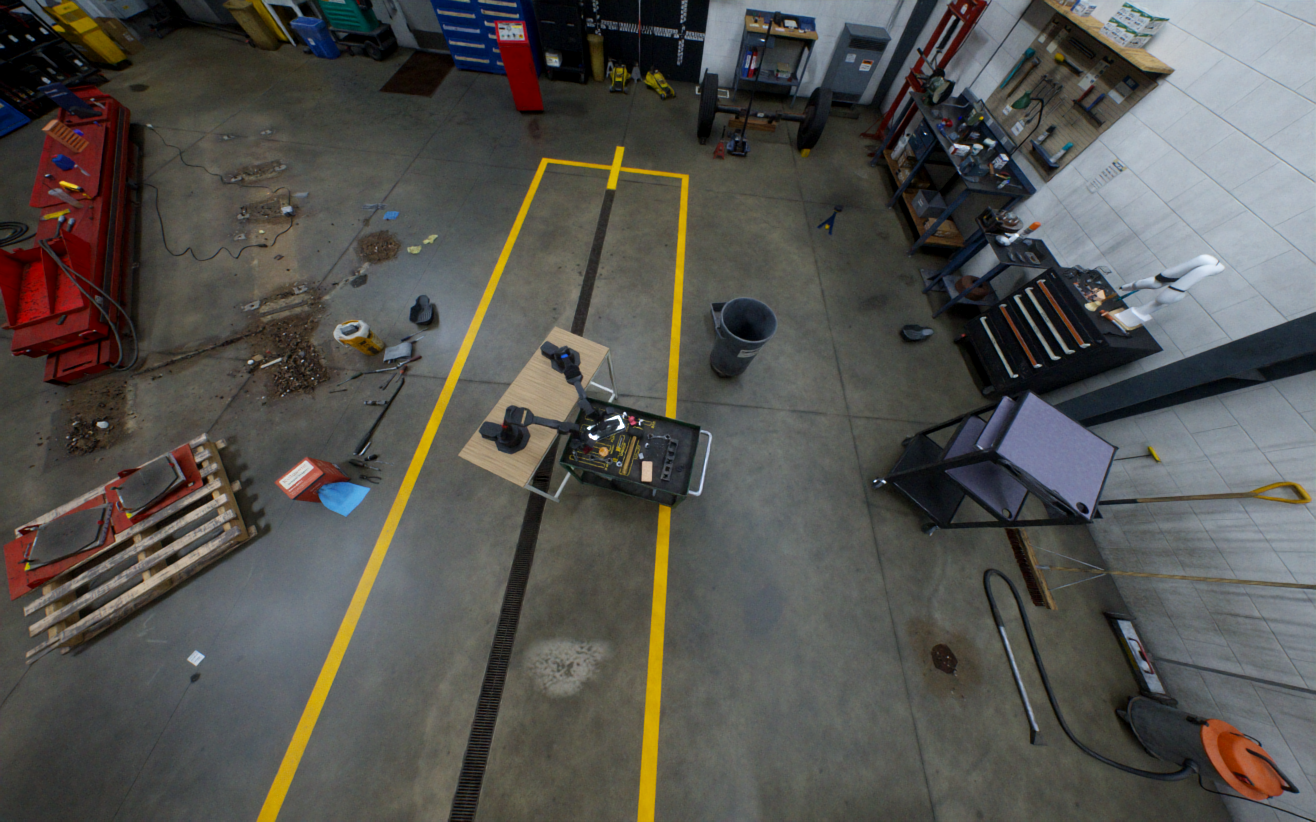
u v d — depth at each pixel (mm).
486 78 5498
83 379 2651
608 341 3225
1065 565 2564
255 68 5107
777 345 3354
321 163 4161
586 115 5181
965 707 2114
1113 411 2599
